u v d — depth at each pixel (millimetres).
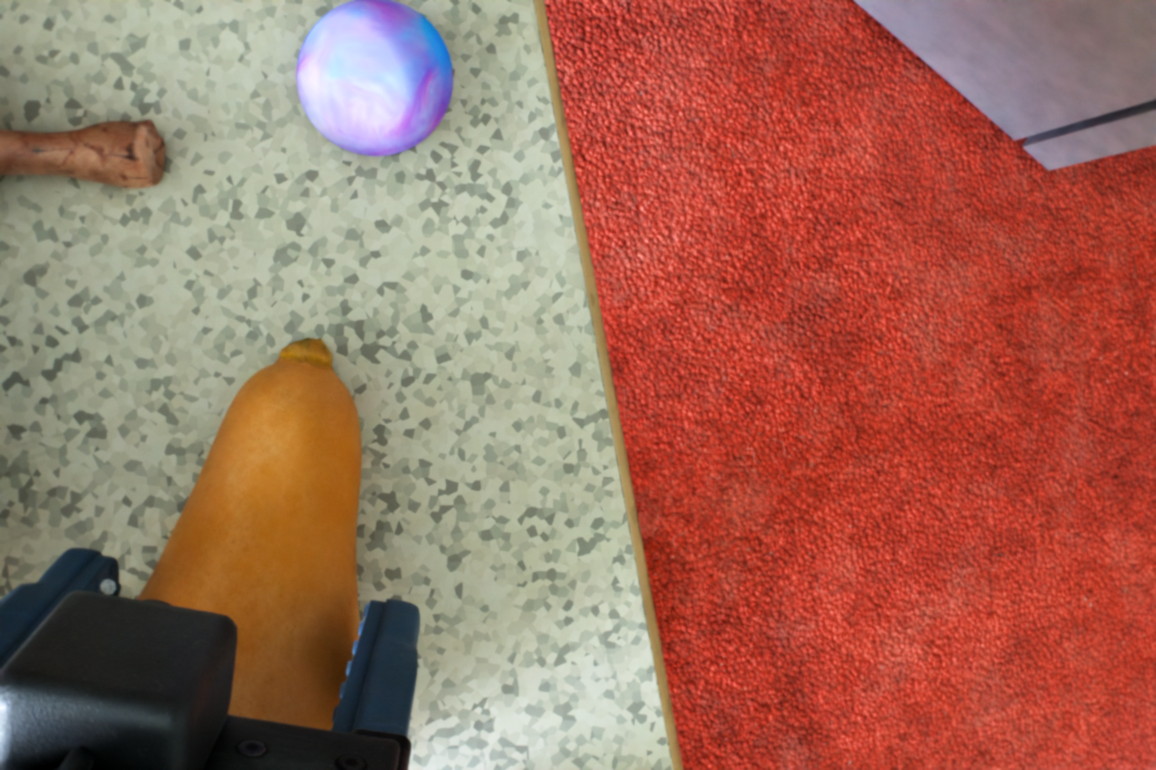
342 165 281
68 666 141
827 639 1130
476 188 290
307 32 279
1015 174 1179
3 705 136
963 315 1165
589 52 1061
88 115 266
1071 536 1203
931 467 1157
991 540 1177
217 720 157
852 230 1131
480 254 290
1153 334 1227
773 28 1108
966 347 1166
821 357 1124
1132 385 1221
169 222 271
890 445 1145
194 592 229
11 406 262
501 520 292
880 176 1139
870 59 1135
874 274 1138
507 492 293
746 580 1107
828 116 1123
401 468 286
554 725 297
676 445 1087
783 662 1118
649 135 1077
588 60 1061
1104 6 897
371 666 207
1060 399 1196
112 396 268
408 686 204
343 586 247
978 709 1176
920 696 1158
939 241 1156
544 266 294
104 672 141
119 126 253
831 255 1126
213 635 157
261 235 277
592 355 298
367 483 284
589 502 298
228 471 243
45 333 264
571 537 297
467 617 290
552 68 296
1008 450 1180
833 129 1125
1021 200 1181
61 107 264
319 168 280
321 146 280
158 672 144
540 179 294
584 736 299
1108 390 1212
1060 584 1200
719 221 1095
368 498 284
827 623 1130
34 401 264
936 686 1163
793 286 1116
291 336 279
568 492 297
